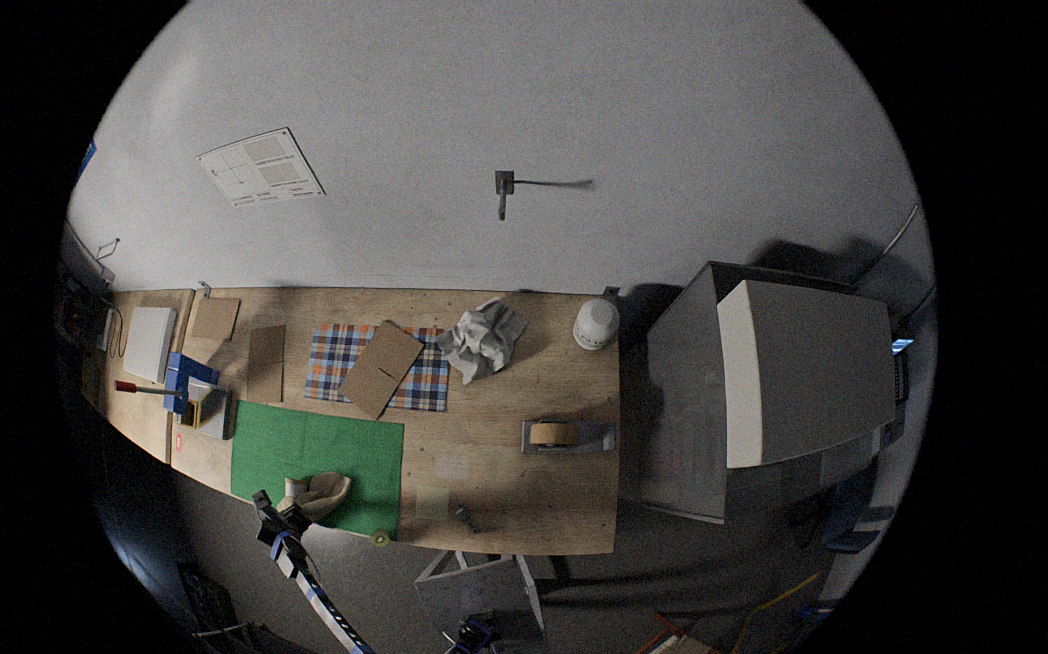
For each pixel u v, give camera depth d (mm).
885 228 542
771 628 1226
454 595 908
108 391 1099
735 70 385
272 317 1189
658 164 630
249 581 1576
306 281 1184
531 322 1148
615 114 537
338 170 692
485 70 479
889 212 474
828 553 1375
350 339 1150
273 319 1186
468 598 904
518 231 885
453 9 374
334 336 1155
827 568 1308
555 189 735
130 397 1091
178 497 1744
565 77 481
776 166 550
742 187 636
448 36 419
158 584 1327
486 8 373
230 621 1323
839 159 446
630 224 820
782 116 430
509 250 967
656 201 732
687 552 1621
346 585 1625
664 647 1103
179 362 934
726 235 802
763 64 347
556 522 951
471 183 734
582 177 694
